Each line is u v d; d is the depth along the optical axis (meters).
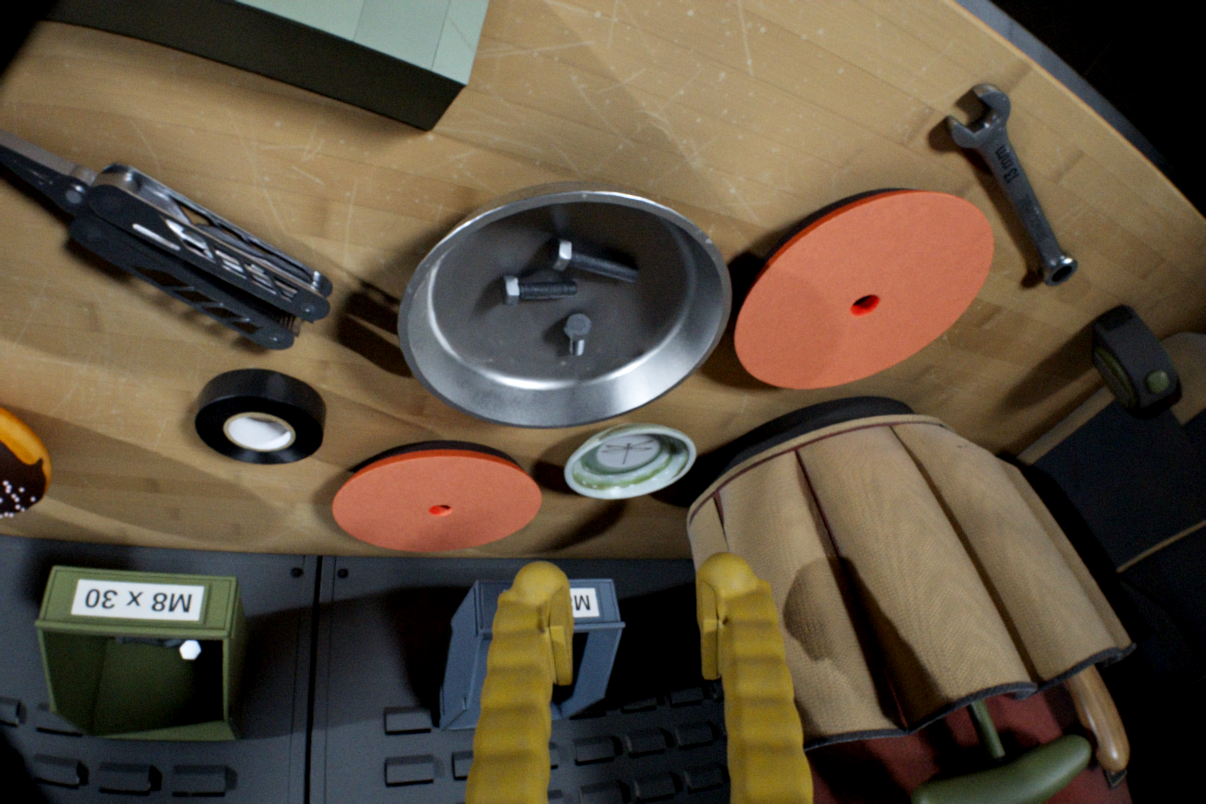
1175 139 1.437
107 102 0.189
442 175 0.243
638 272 0.281
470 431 0.395
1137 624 0.448
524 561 0.580
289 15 0.155
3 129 0.182
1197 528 0.400
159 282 0.257
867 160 0.270
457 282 0.274
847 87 0.238
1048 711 0.292
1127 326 0.395
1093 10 1.113
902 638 0.301
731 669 0.214
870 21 0.216
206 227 0.234
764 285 0.298
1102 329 0.406
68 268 0.240
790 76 0.231
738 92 0.234
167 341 0.286
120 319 0.269
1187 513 0.410
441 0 0.174
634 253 0.279
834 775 0.315
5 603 0.374
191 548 0.464
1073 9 1.113
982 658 0.279
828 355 0.356
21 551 0.401
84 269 0.242
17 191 0.205
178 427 0.341
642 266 0.286
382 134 0.224
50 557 0.409
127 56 0.179
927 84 0.241
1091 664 0.276
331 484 0.420
